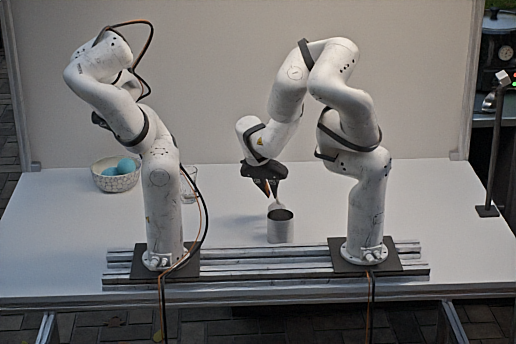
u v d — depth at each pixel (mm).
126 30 2721
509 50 3187
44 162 2908
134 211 2634
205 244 2452
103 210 2642
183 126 2870
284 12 2715
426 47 2783
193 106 2841
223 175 2852
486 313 3469
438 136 2921
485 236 2473
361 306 3489
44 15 2690
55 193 2749
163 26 2720
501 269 2315
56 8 2682
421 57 2797
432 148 2940
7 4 2641
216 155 2921
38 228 2547
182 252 2272
